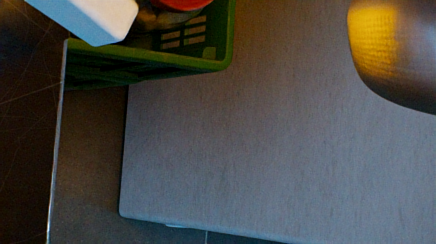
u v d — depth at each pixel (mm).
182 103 1182
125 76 933
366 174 858
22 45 336
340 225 883
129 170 1294
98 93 1312
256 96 1034
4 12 311
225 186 1070
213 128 1108
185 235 1399
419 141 803
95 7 257
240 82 1066
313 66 948
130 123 1308
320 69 937
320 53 940
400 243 810
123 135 1336
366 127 866
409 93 122
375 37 126
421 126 803
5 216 330
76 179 1287
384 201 833
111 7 261
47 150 341
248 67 1055
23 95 336
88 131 1301
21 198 334
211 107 1117
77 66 898
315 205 920
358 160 870
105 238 1313
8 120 332
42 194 340
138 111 1290
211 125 1113
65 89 1148
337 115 905
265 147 1008
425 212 787
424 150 796
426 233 784
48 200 341
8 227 331
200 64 816
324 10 942
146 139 1259
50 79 343
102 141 1314
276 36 1012
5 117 331
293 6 990
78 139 1291
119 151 1331
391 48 122
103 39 271
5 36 332
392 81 125
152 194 1226
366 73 132
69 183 1280
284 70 992
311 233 921
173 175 1182
